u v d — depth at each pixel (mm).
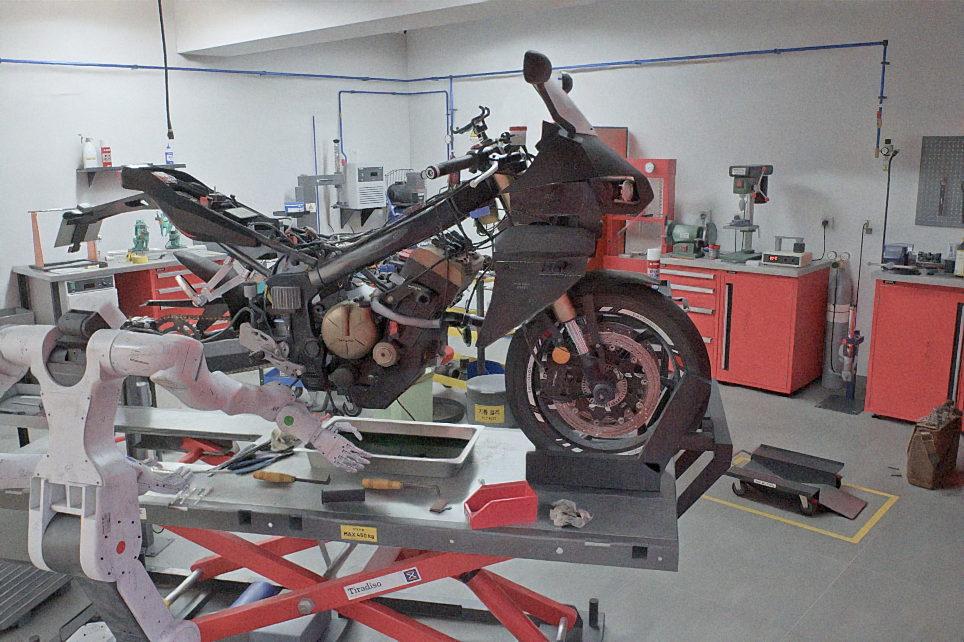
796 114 5545
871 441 4559
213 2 5786
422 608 2938
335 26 4954
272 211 7058
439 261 2226
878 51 5131
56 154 5688
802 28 5421
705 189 6087
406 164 8125
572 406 2356
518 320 2209
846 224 5445
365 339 2292
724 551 3375
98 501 1791
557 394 2322
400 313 2296
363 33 5301
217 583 3098
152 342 1765
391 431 2747
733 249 6018
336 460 2349
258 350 2386
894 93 5110
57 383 1821
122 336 1783
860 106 5260
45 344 1828
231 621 2442
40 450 2696
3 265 5529
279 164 7046
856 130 5302
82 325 1798
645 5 6161
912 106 5054
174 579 3136
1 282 5534
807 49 5352
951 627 2811
